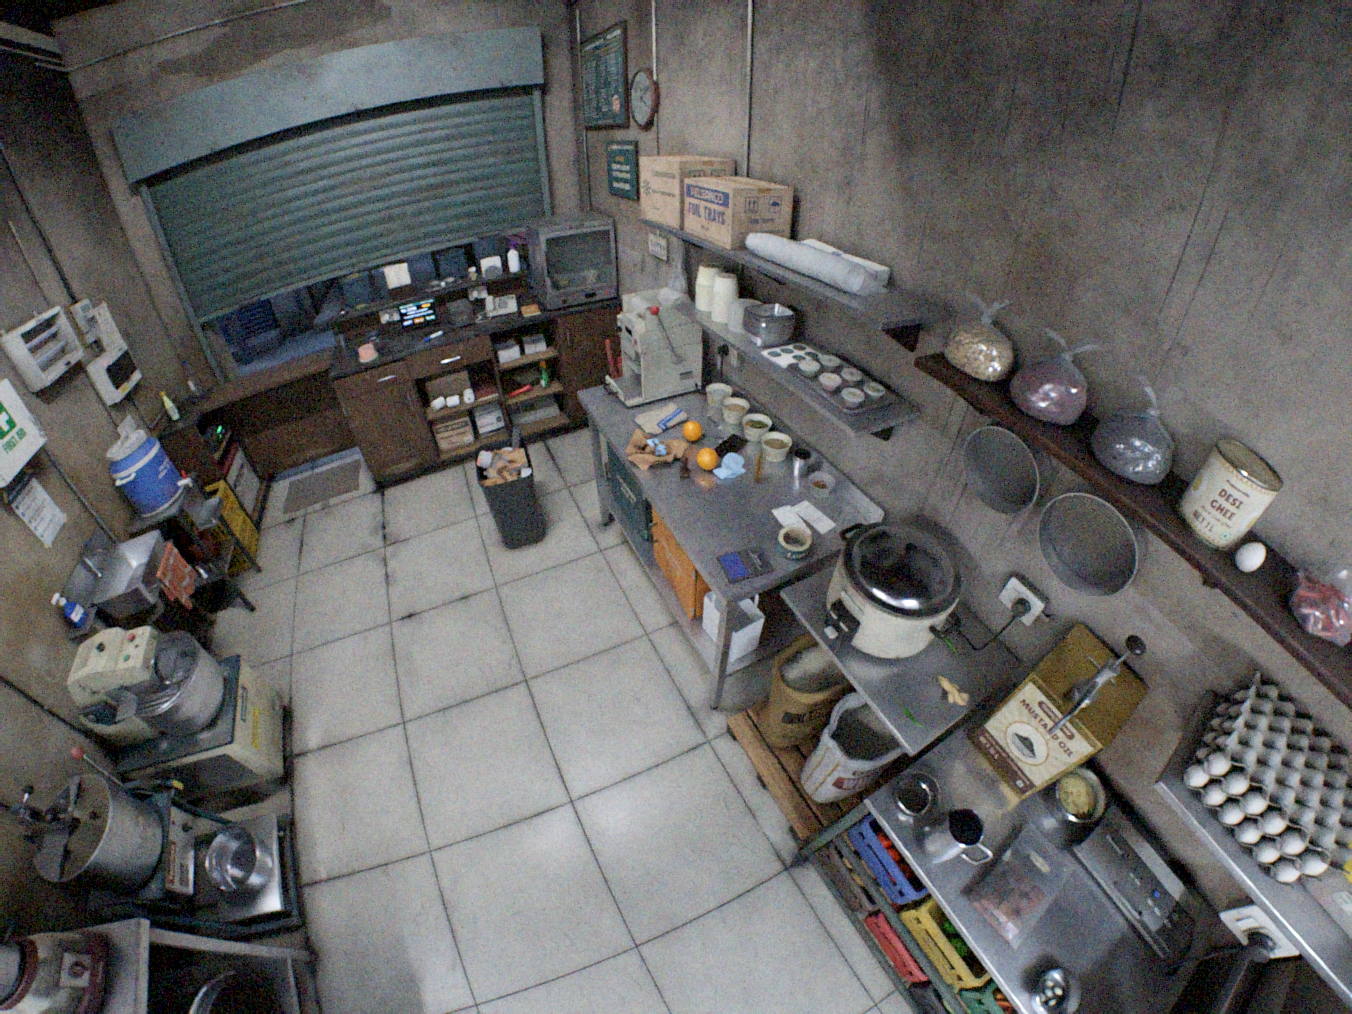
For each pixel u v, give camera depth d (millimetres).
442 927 1294
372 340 2729
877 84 982
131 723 1175
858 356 1453
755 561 1499
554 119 2793
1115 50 492
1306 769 399
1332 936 276
